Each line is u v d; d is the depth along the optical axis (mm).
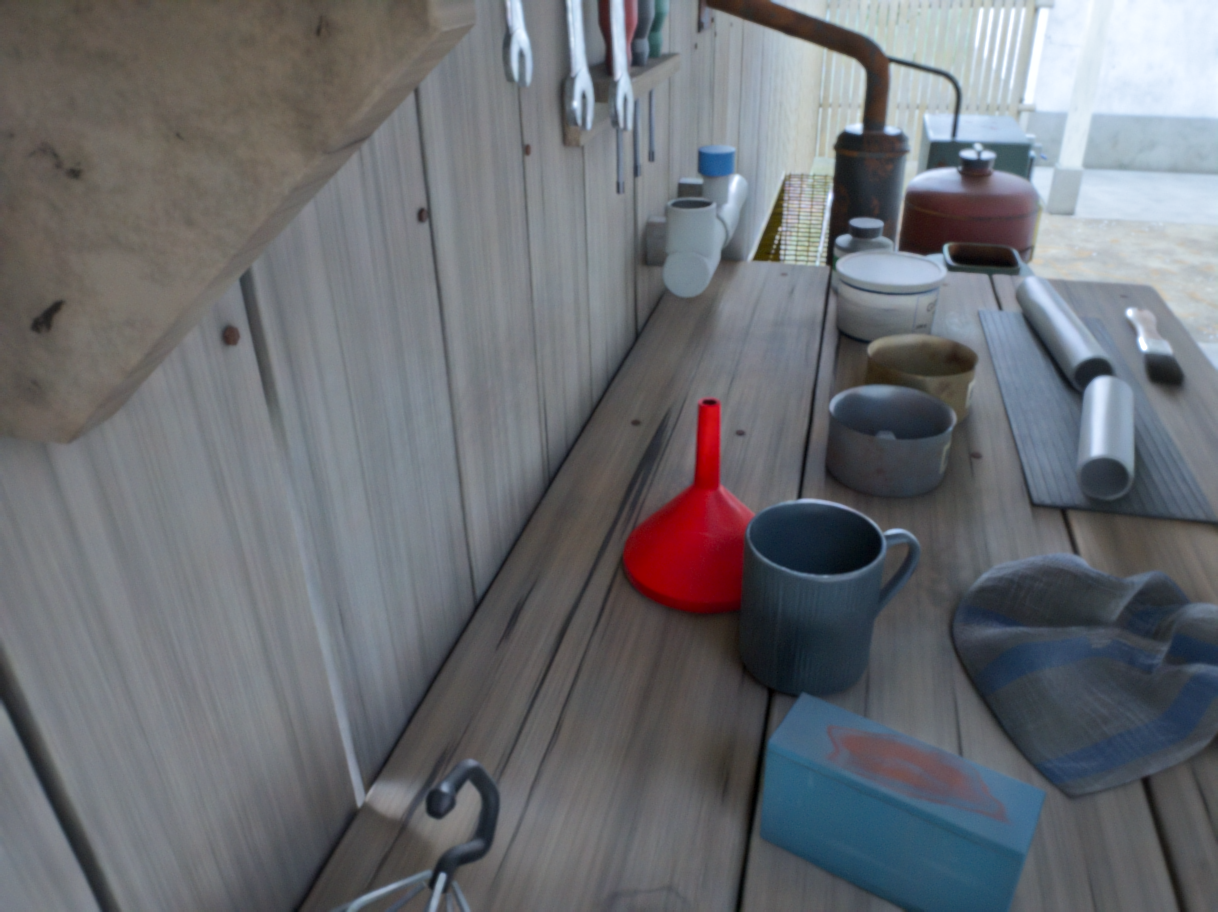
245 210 206
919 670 586
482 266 610
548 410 784
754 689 575
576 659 602
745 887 456
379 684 524
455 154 550
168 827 355
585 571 686
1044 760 516
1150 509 734
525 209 685
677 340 1070
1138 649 552
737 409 913
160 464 332
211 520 364
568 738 543
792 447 844
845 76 5532
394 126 474
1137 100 5366
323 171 206
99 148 207
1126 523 724
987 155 1709
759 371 990
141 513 325
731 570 639
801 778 442
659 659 601
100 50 195
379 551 507
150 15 189
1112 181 5313
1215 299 3597
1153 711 538
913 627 622
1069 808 490
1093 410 809
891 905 443
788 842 467
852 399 821
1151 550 691
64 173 212
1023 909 439
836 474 787
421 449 547
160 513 335
